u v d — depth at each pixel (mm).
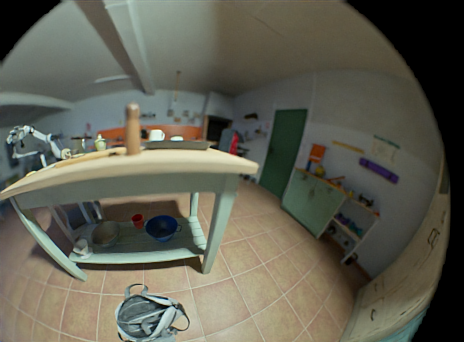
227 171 334
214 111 3250
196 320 496
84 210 677
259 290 685
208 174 362
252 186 2698
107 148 2773
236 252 1021
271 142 2230
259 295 649
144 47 704
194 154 368
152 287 647
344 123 655
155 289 639
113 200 1518
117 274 651
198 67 1536
